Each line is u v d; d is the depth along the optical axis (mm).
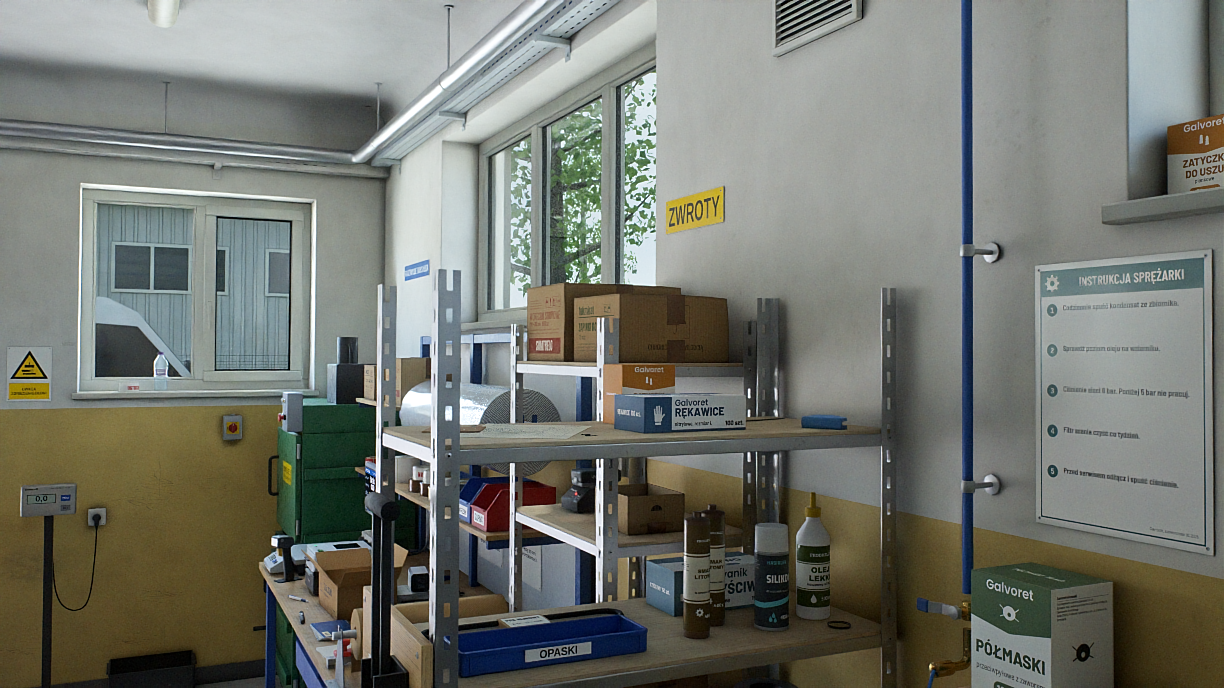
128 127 5334
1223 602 1352
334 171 5688
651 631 1872
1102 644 1458
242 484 5554
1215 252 1369
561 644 1669
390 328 1910
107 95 5281
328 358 5766
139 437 5334
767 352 2283
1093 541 1536
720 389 2517
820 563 1956
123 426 5301
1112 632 1467
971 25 1698
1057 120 1606
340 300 5801
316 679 3322
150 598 5345
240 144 5381
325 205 5773
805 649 1811
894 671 1895
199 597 5449
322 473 4862
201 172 5488
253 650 5565
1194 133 1464
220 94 5467
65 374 5188
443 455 1523
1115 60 1512
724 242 2509
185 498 5427
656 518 2335
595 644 1699
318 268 5750
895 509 1902
